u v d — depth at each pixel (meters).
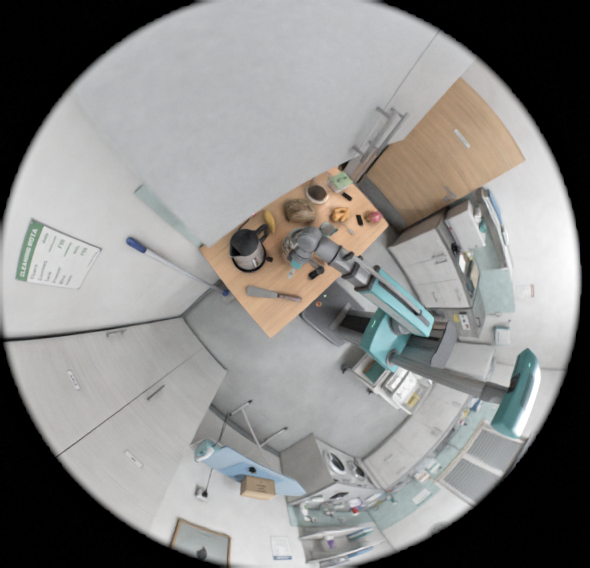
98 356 0.368
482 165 0.503
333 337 1.509
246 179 0.201
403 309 0.509
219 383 1.223
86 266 0.261
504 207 0.538
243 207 0.263
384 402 1.771
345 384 1.735
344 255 0.515
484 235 0.850
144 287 0.661
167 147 0.081
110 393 0.311
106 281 0.389
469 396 1.045
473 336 1.236
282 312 0.843
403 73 0.077
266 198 0.291
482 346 1.386
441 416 1.224
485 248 0.995
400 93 0.138
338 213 0.908
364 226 0.973
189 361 1.101
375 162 1.558
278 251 0.877
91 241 0.241
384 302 0.512
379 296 0.501
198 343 1.453
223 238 0.845
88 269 0.274
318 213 0.937
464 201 0.986
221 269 0.826
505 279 0.821
